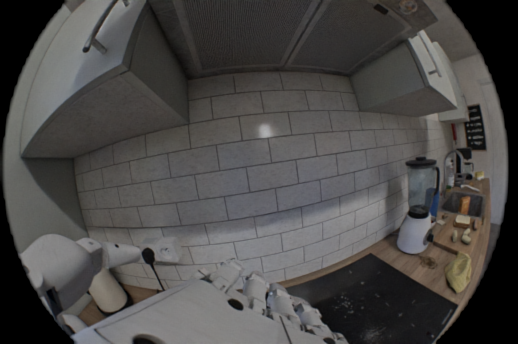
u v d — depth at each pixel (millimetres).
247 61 371
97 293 190
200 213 440
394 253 408
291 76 464
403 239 394
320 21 213
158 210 422
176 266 431
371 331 147
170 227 428
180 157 429
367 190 514
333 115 485
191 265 438
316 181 482
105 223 390
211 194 443
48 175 199
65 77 86
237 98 444
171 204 428
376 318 181
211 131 438
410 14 85
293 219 476
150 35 156
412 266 285
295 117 468
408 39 175
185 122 407
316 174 481
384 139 523
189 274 437
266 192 462
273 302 71
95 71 101
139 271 410
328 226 494
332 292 355
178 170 429
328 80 482
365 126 506
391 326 123
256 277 92
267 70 444
